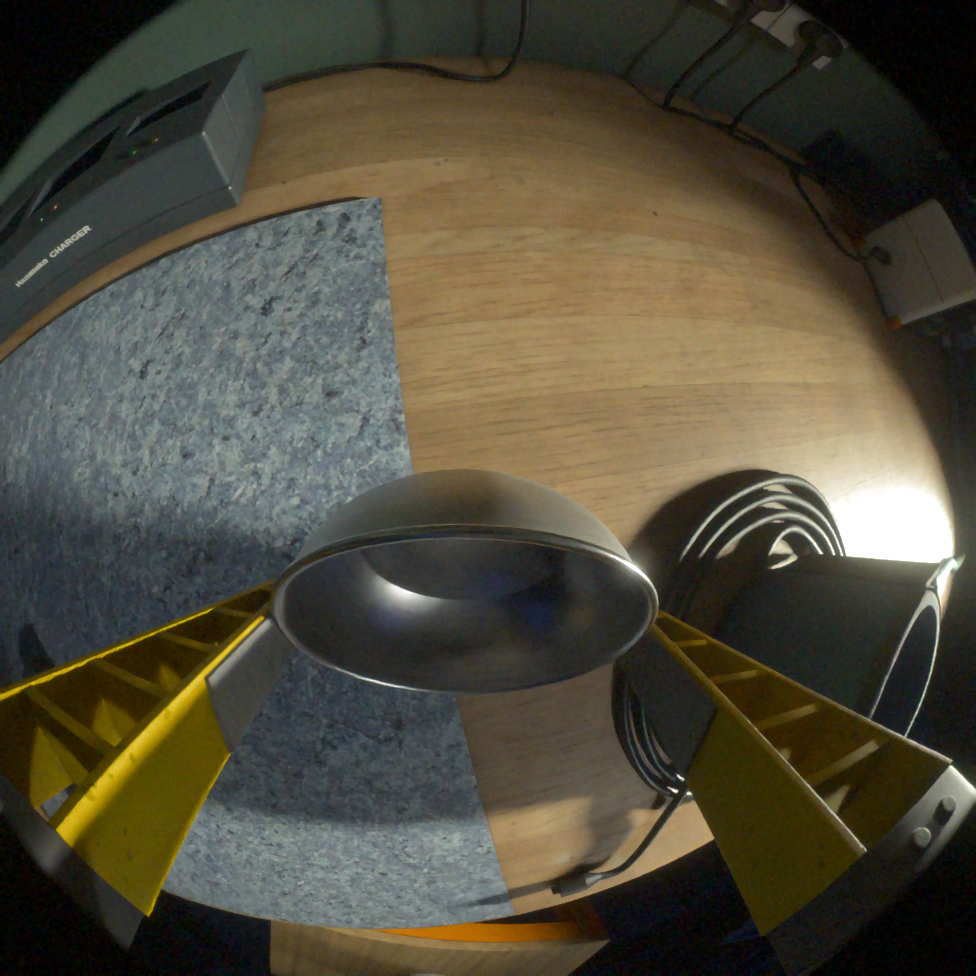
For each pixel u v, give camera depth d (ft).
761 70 0.498
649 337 0.671
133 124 0.290
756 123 0.804
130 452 0.515
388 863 0.548
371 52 0.581
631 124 0.713
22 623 0.427
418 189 0.618
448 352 0.615
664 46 0.545
